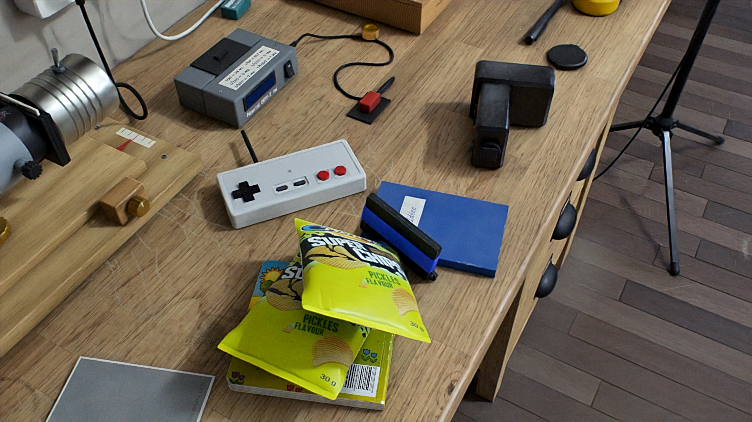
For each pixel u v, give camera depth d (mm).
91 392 591
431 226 707
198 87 813
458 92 877
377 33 946
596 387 1454
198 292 666
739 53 2268
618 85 886
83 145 754
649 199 1823
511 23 984
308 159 760
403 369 609
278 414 580
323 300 523
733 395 1443
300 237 617
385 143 811
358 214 734
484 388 1411
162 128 830
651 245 1716
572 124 834
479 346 625
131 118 842
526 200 748
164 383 597
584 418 1407
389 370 604
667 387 1454
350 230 719
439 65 916
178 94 841
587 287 1629
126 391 592
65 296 653
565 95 872
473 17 995
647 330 1549
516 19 991
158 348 624
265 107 857
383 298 547
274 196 721
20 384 600
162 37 895
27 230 671
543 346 1521
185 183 753
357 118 838
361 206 742
